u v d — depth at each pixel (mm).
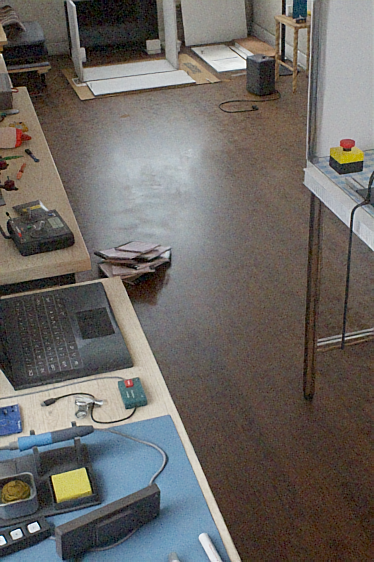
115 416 1365
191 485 1217
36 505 1167
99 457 1277
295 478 2313
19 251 1950
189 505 1182
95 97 5426
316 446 2424
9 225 2021
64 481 1201
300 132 4725
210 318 3051
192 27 6500
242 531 2152
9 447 1211
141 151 4560
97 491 1205
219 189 4070
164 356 2851
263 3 6441
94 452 1287
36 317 1620
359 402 2593
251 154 4458
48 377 1447
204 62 6088
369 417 2529
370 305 3086
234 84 5582
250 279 3289
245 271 3347
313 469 2342
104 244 3602
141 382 1443
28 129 2735
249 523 2175
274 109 5096
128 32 6268
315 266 2356
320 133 2175
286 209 3841
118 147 4628
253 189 4054
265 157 4413
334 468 2342
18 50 5703
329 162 2149
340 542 2108
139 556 1105
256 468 2354
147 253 3363
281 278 3287
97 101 5372
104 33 6220
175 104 5256
